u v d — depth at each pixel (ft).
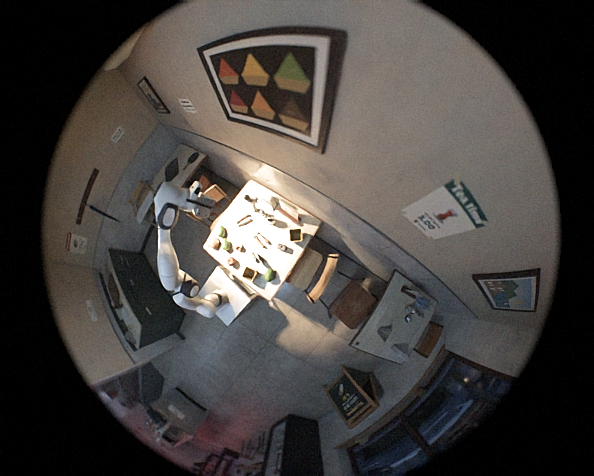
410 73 0.358
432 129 0.597
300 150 1.808
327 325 5.404
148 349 2.689
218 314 3.703
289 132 1.503
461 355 1.692
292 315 5.501
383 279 5.426
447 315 3.391
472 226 0.862
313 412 4.244
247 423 3.803
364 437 1.670
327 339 5.274
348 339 5.250
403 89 0.496
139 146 3.156
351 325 4.056
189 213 3.637
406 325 3.104
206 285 3.869
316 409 4.307
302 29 0.312
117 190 3.023
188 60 0.626
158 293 4.660
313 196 2.885
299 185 2.802
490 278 0.868
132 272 3.940
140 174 3.978
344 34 0.294
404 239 2.104
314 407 4.352
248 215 3.647
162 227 1.352
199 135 2.950
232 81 0.973
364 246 3.597
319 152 1.540
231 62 0.703
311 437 2.590
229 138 2.445
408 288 3.203
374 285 5.697
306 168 2.135
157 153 4.314
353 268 5.850
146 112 2.427
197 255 5.954
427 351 2.815
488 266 0.890
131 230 4.634
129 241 4.666
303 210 3.735
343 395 3.590
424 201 1.209
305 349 5.187
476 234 0.870
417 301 3.219
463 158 0.552
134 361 1.612
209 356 4.963
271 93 1.032
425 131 0.654
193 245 6.043
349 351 5.123
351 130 1.105
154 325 3.203
